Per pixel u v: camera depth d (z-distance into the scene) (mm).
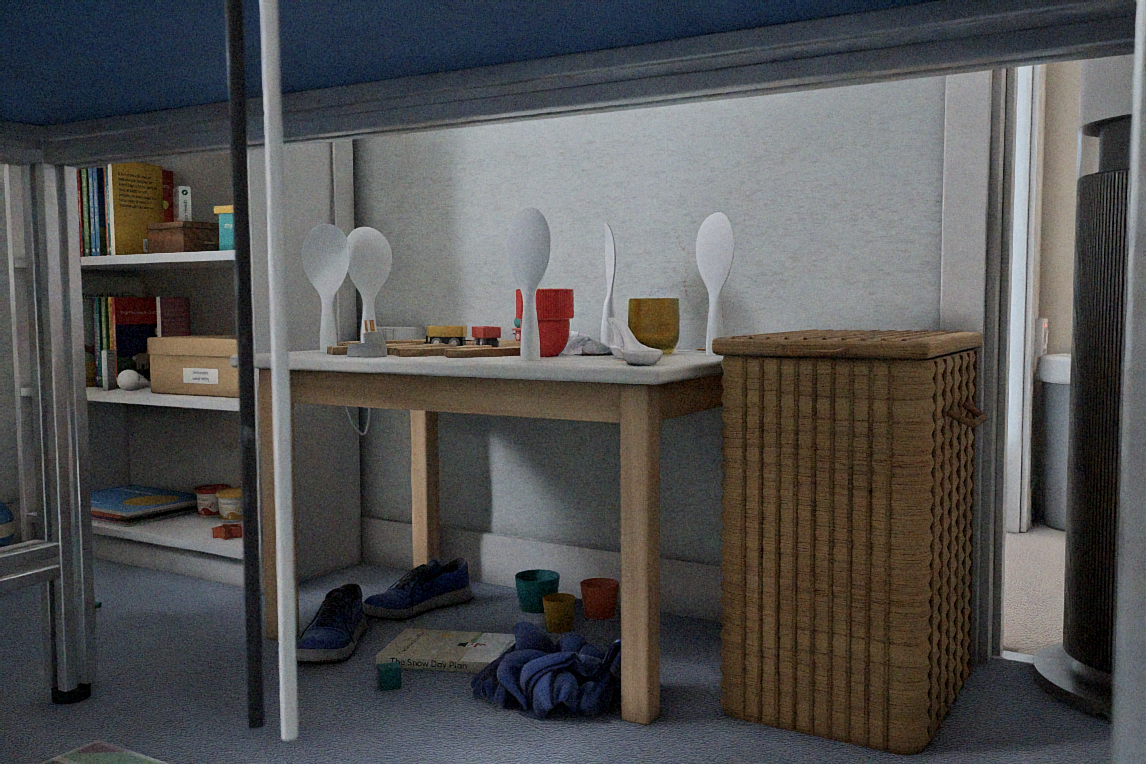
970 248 1478
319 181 1989
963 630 1408
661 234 1744
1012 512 2368
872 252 1564
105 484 2439
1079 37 747
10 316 2310
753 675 1306
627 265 1782
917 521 1194
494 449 1956
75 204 1371
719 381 1491
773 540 1279
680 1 788
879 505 1208
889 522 1201
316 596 1887
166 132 1231
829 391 1230
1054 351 2537
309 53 945
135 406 2466
